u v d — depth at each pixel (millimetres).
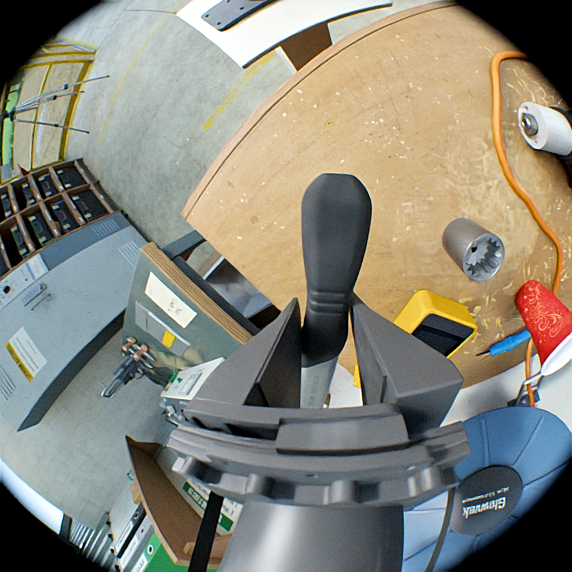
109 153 1131
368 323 71
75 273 939
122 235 1337
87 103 788
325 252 79
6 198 491
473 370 227
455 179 117
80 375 965
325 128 134
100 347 1163
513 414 91
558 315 61
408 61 65
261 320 1393
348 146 138
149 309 510
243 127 151
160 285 412
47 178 887
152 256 381
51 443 453
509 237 115
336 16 64
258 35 103
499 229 118
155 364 891
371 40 62
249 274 256
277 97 125
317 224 74
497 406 168
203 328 456
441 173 120
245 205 202
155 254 388
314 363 114
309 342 104
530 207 81
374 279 205
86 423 795
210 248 1414
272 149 158
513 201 95
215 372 62
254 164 172
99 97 756
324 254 79
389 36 52
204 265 1255
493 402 181
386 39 56
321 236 76
